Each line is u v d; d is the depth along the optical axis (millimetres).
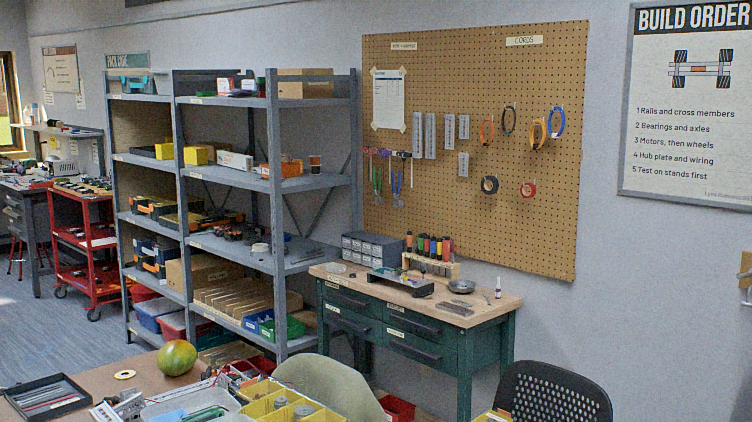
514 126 2489
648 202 2220
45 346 4466
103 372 2377
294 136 3618
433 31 2764
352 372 2217
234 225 3943
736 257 2042
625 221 2289
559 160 2416
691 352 2186
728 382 2113
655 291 2247
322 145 3450
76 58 5751
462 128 2696
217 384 2129
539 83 2432
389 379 3326
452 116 2726
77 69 5770
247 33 3806
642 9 2137
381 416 2154
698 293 2142
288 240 3557
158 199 4289
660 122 2146
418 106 2886
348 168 3325
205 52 4177
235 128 4046
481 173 2686
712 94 2019
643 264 2264
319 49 3357
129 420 1961
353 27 3151
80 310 5143
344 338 3548
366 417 2128
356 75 3183
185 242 3659
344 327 3001
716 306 2106
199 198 4273
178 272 3892
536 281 2595
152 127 4434
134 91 4102
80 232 5307
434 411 3121
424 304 2580
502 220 2643
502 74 2544
